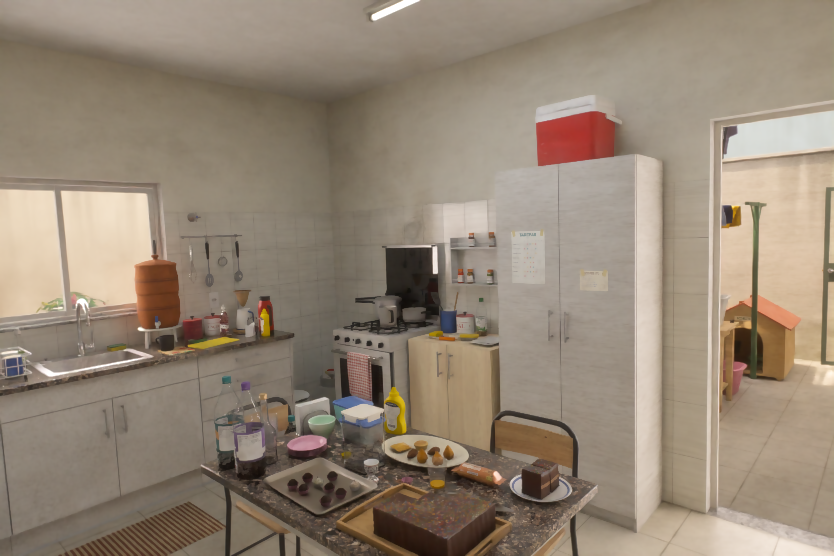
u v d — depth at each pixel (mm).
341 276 4751
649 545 2582
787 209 5894
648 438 2774
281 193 4368
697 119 2702
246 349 3532
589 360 2758
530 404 3025
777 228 5973
